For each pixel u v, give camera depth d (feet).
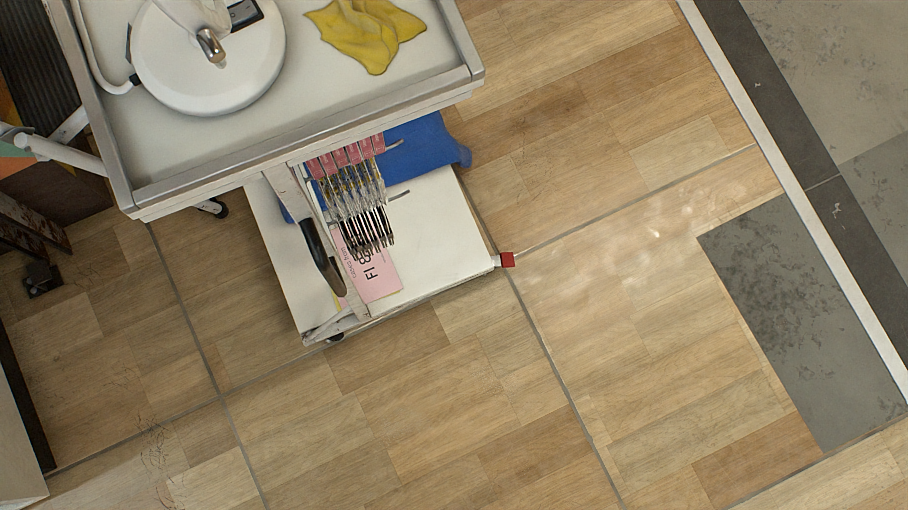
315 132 2.206
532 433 5.277
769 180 5.630
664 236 5.543
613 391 5.336
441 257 5.132
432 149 5.211
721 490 5.224
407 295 5.082
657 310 5.444
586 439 5.274
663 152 5.659
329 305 5.064
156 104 2.263
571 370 5.359
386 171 5.156
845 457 5.275
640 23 5.844
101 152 2.187
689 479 5.235
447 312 5.422
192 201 2.287
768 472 5.250
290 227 5.156
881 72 5.796
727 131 5.695
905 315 5.455
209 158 2.235
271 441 5.245
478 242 5.153
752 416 5.317
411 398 5.310
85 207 5.364
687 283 5.482
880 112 5.738
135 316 5.389
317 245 2.793
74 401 5.277
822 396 5.348
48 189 4.933
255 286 5.438
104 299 5.408
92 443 5.227
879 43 5.839
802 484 5.238
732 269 5.504
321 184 3.272
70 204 5.233
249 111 2.263
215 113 2.223
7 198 4.762
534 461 5.243
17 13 4.081
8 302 5.395
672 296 5.464
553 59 5.781
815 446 5.286
